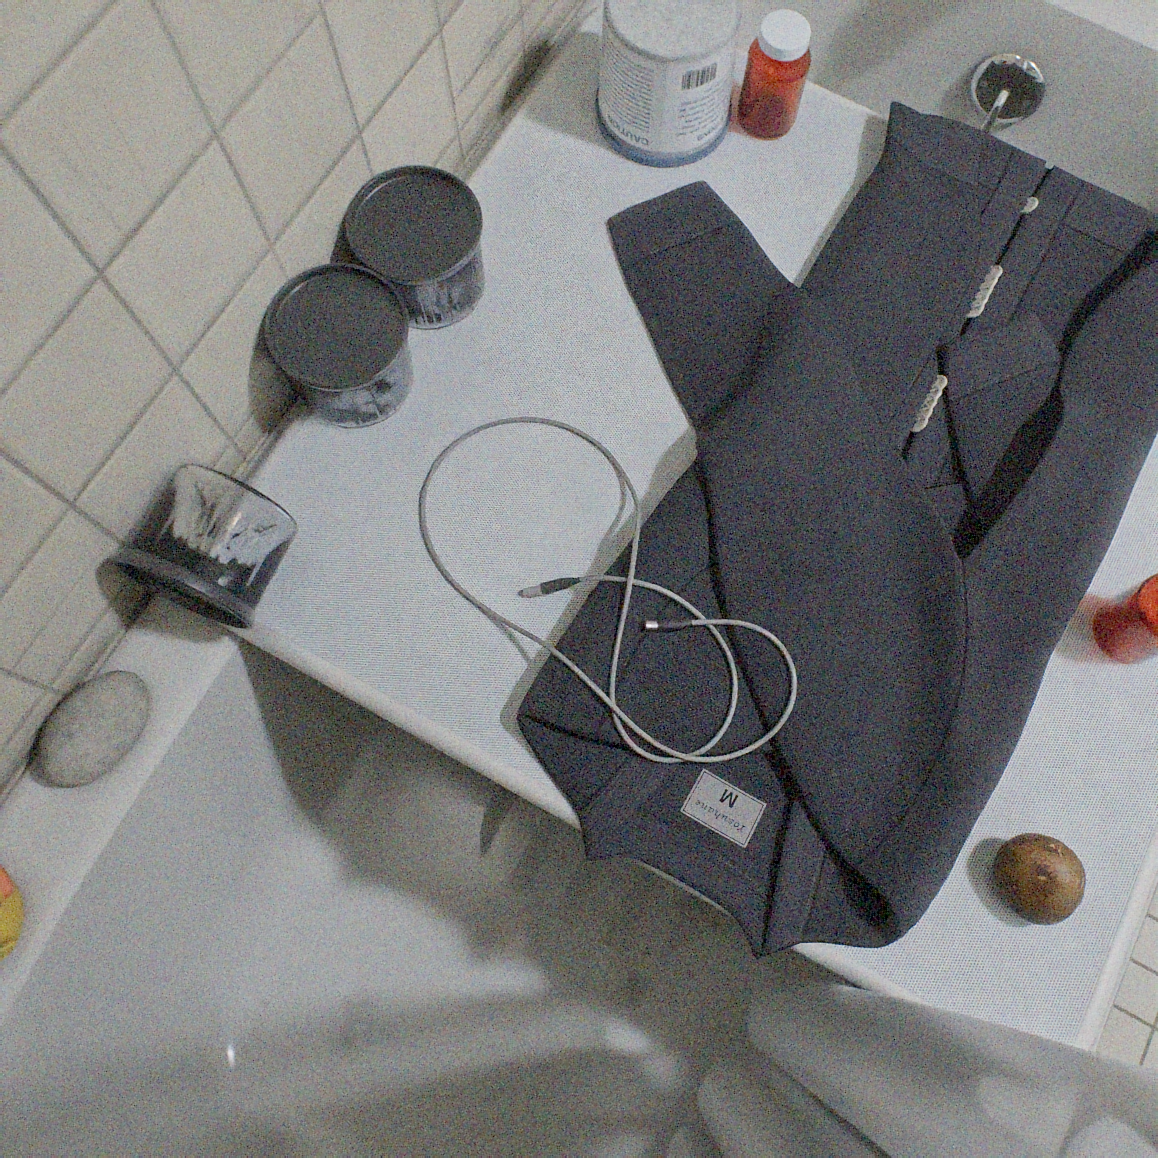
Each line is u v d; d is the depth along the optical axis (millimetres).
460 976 997
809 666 718
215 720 783
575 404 804
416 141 804
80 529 658
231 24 563
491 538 769
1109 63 991
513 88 912
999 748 699
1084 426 759
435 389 804
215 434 747
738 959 1011
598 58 904
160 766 743
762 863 703
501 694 735
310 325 733
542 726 719
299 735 935
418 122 793
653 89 796
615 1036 987
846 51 1101
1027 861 674
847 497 753
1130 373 796
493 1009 989
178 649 756
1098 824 723
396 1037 978
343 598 752
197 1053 933
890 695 718
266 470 779
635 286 830
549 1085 971
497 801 1049
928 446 795
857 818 700
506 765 720
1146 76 983
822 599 734
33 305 532
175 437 704
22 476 586
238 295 690
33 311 534
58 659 706
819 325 784
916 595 735
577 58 903
